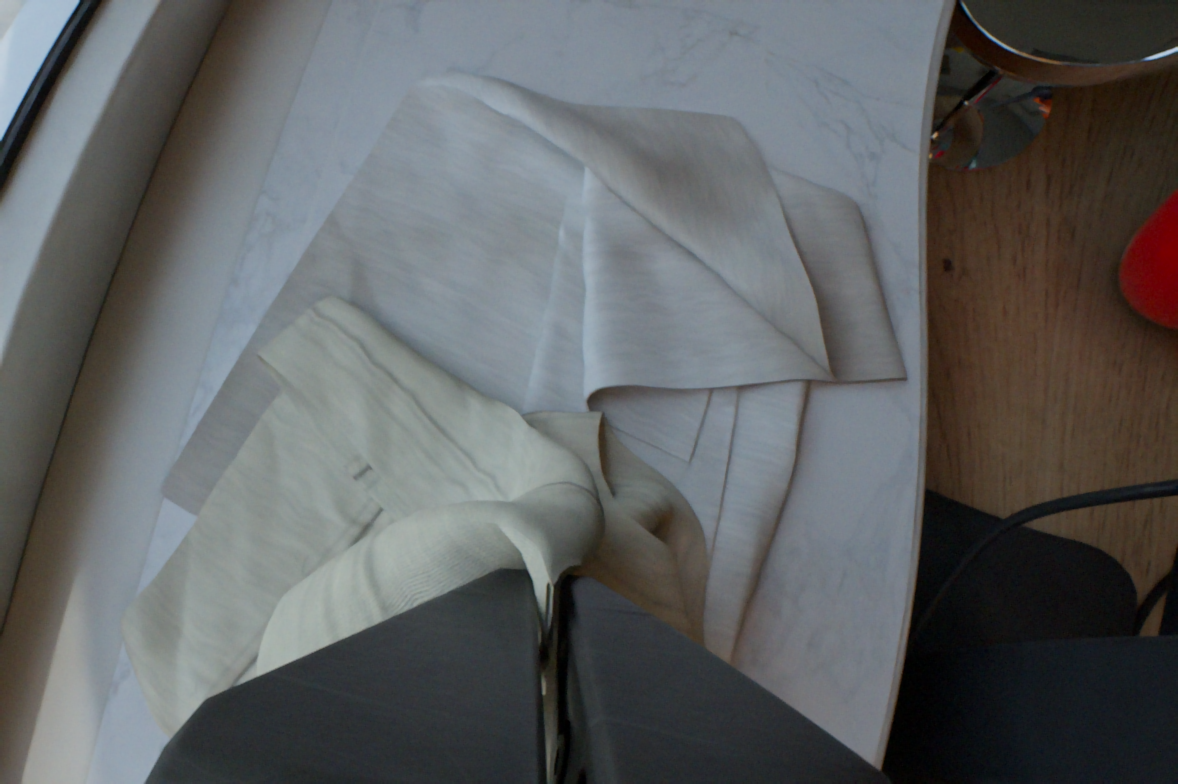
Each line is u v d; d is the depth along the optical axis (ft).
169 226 0.952
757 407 0.761
